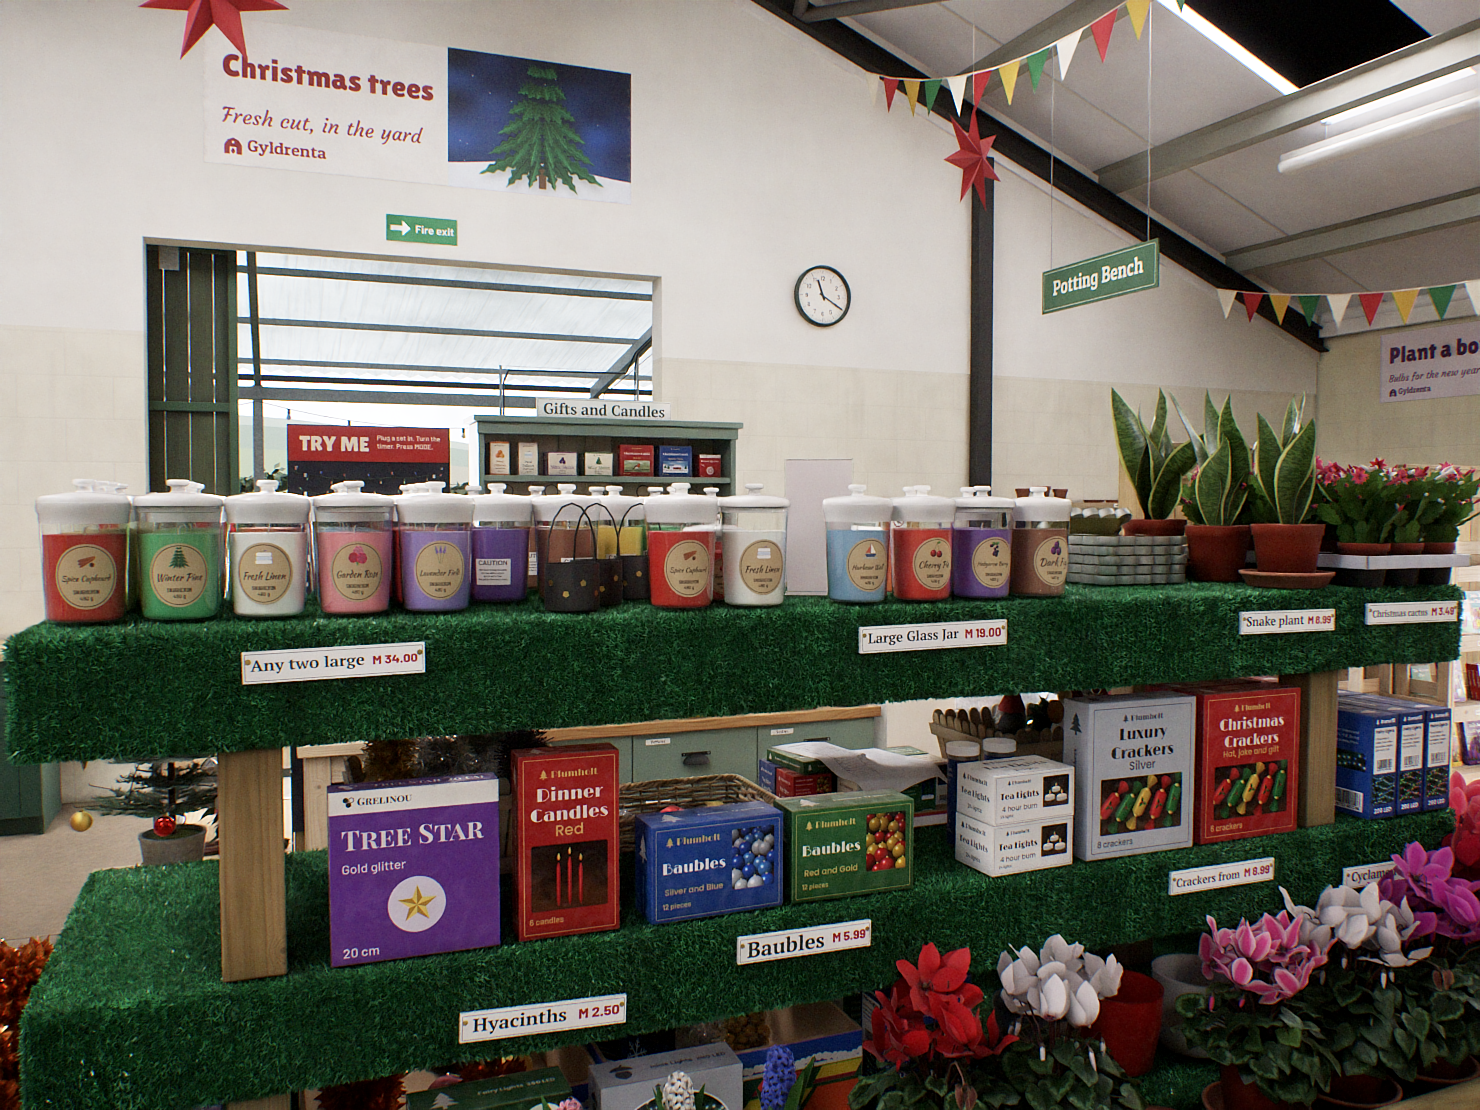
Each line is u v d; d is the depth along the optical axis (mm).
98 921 1502
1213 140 7321
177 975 1318
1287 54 6504
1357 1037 1725
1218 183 7895
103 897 1593
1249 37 6481
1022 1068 1559
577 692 1433
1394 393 8608
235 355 6425
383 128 6449
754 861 1550
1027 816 1716
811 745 2112
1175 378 8706
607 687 1447
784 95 7383
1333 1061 1671
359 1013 1344
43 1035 1219
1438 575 2034
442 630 1367
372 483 3804
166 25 6010
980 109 7813
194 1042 1278
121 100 5945
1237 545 2105
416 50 6499
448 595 1455
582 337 9894
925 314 7846
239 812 1303
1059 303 6850
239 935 1308
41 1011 1228
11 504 5830
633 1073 1533
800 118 7432
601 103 6922
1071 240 8288
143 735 1246
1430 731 2041
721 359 7290
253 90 6182
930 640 1615
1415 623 2008
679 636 1481
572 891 1458
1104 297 6478
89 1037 1237
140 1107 1259
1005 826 1697
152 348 6299
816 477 1757
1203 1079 1898
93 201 5916
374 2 6405
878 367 7723
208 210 6128
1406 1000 1776
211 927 1486
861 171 7616
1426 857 1938
